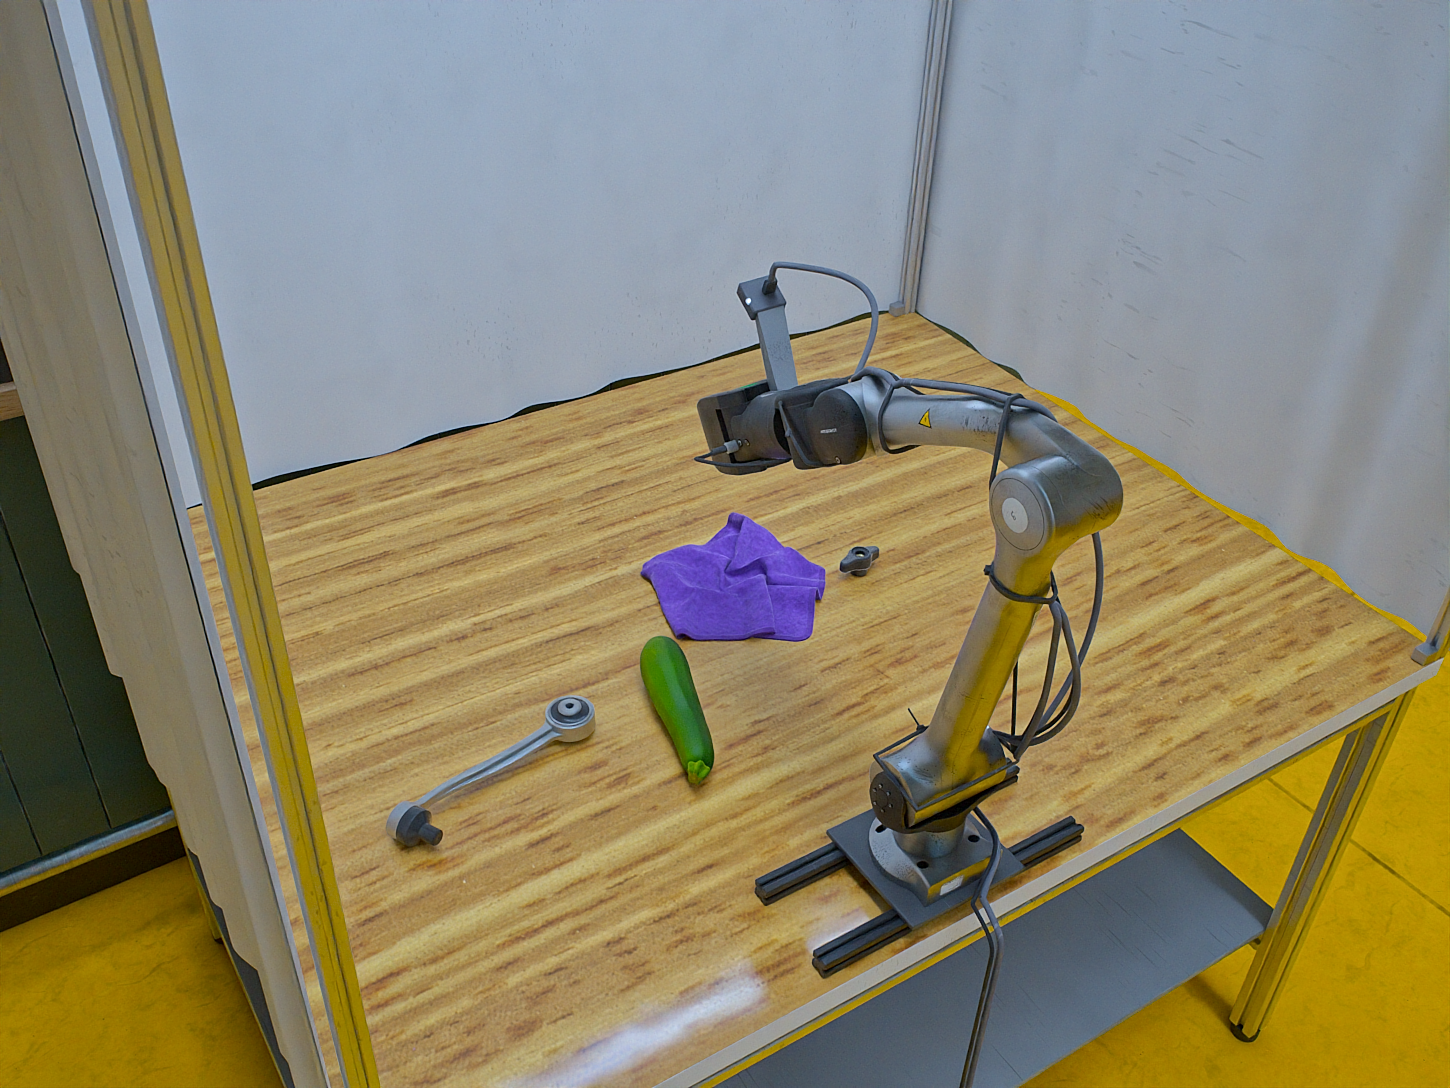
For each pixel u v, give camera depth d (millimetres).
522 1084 1127
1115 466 1899
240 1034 1994
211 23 1476
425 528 1732
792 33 1883
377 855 1312
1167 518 1803
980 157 2029
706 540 1732
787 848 1336
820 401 1156
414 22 1592
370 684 1501
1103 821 1377
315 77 1557
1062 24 1816
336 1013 865
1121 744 1465
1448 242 1466
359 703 1477
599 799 1378
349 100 1596
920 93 2043
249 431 1758
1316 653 1595
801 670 1542
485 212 1765
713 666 1543
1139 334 1863
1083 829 1343
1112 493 977
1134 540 1761
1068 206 1893
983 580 1684
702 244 1979
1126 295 1861
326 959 834
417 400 1863
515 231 1816
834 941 1225
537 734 1415
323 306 1711
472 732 1448
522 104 1722
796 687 1520
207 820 1097
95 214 537
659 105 1824
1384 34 1451
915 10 1963
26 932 2123
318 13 1524
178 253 567
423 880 1290
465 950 1229
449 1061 1141
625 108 1805
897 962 1249
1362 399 1606
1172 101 1702
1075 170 1862
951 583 1678
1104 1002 1815
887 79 2011
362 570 1660
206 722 768
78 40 1413
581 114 1771
